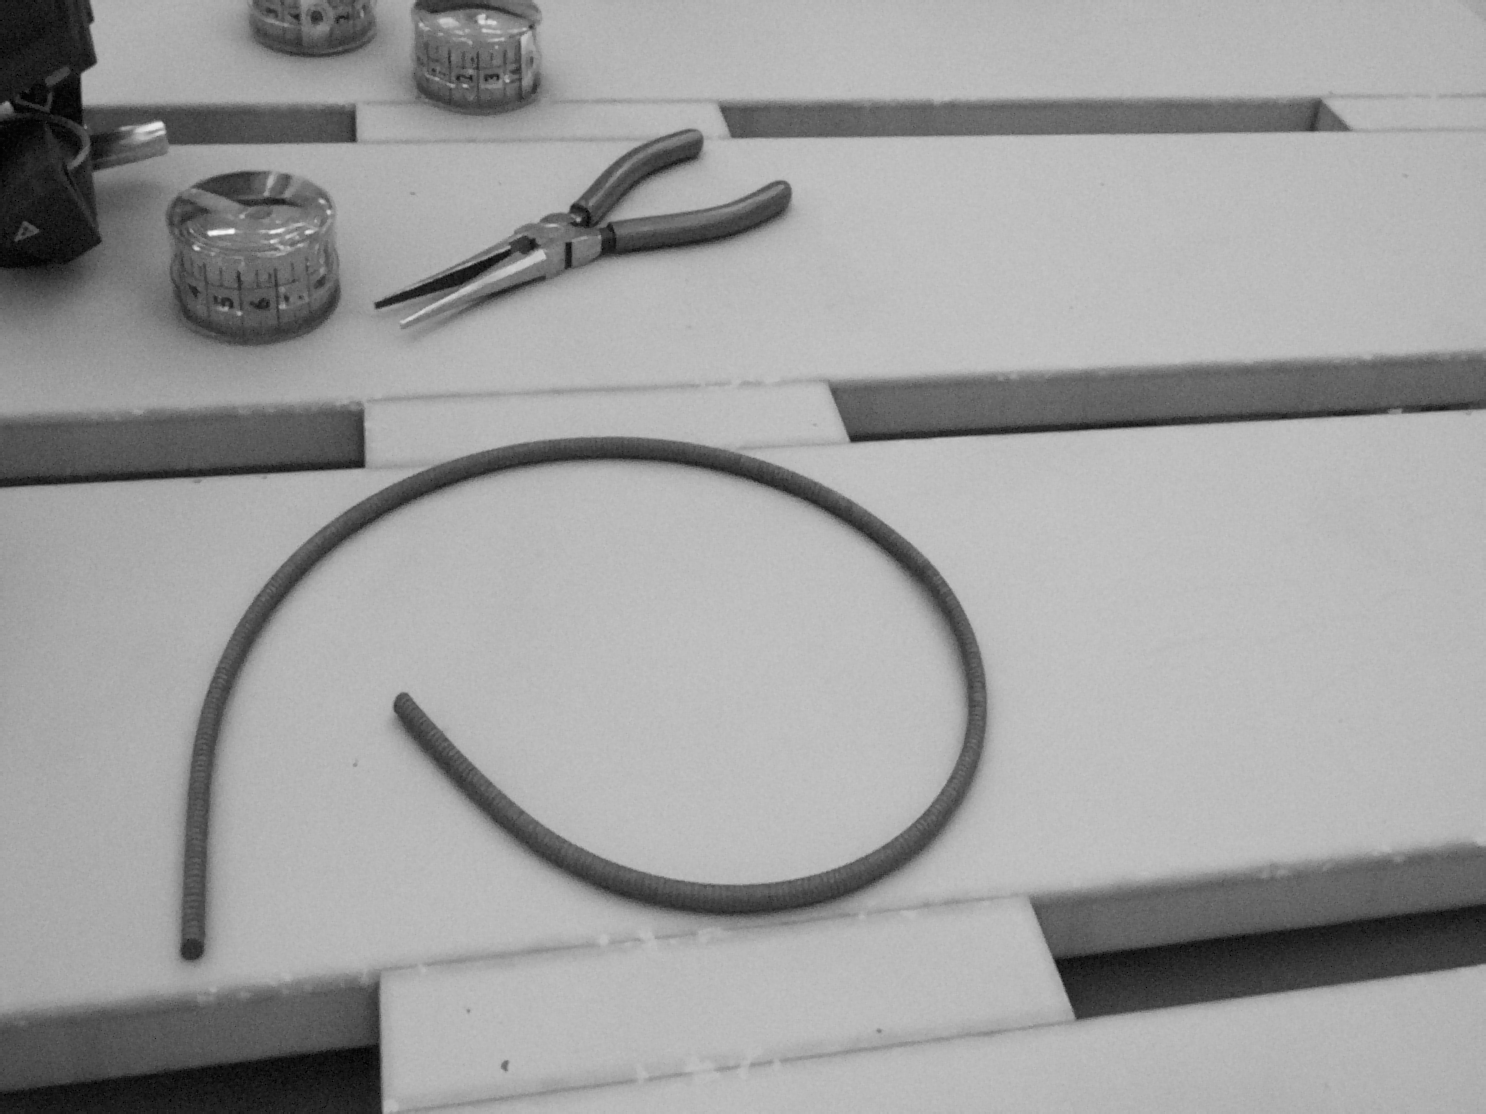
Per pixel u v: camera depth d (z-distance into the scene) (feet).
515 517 1.888
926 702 1.719
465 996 1.399
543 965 1.430
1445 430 2.203
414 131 2.589
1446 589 1.943
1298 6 3.353
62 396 1.984
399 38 2.844
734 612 1.798
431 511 1.882
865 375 2.177
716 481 1.974
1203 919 1.598
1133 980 2.081
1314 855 1.606
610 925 1.467
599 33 2.936
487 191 2.462
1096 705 1.739
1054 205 2.593
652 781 1.601
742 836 1.559
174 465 2.013
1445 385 2.379
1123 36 3.147
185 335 2.105
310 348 2.108
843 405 2.178
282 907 1.450
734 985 1.432
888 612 1.822
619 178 2.460
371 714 1.635
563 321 2.210
